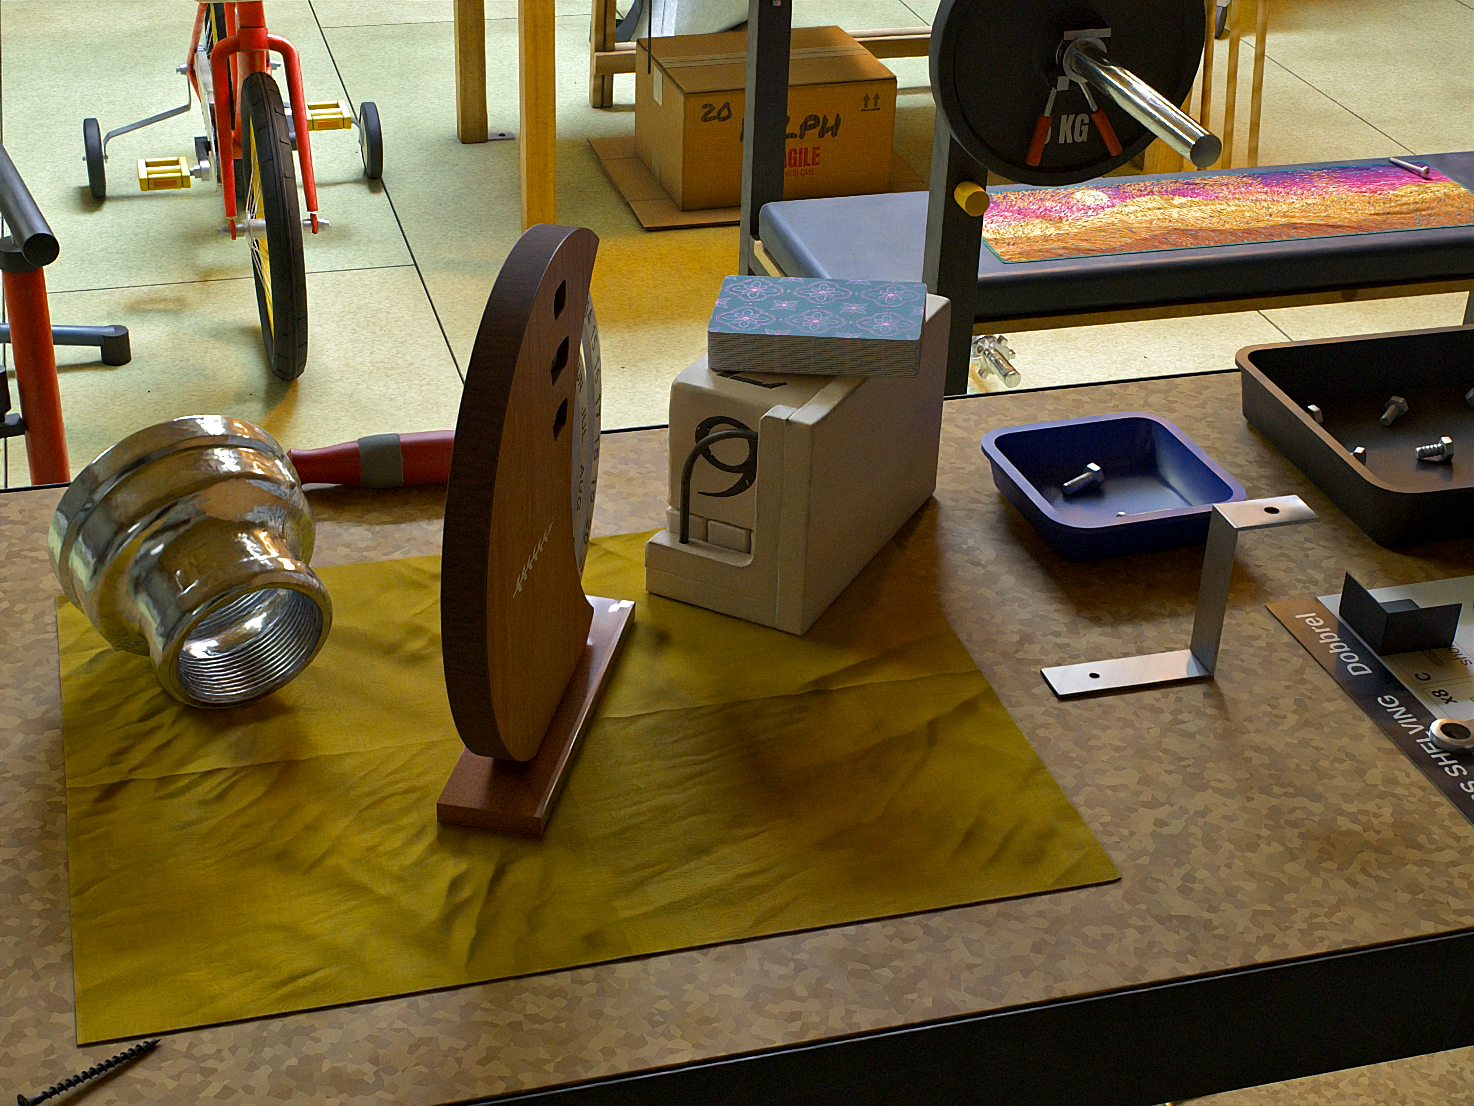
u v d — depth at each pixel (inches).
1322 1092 49.71
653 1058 28.83
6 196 75.91
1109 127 71.67
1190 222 97.62
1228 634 38.20
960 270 82.41
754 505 37.46
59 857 31.95
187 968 29.96
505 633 30.96
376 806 33.17
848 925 31.25
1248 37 180.11
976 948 30.92
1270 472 43.35
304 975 29.92
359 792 33.45
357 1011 29.40
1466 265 97.95
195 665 35.14
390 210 142.27
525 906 31.31
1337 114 164.57
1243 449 44.15
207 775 33.69
